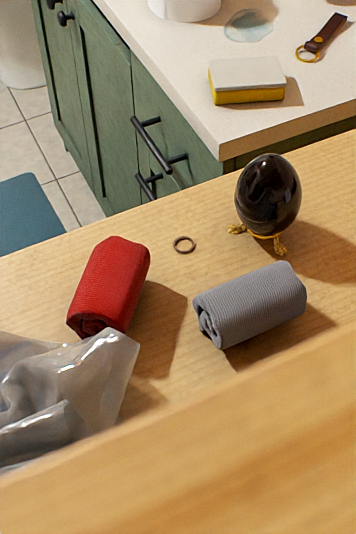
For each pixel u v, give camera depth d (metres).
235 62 0.911
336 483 0.079
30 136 2.135
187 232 0.686
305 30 1.010
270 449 0.081
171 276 0.653
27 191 1.984
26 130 2.153
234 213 0.700
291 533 0.075
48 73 1.800
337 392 0.086
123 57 1.142
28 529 0.076
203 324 0.595
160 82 0.971
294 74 0.944
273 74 0.894
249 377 0.088
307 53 0.974
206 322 0.590
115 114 1.356
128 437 0.083
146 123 1.076
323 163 0.743
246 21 1.024
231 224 0.691
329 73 0.945
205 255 0.668
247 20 1.026
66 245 0.678
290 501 0.078
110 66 1.234
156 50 0.981
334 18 1.011
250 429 0.083
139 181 1.175
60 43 1.575
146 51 0.980
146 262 0.612
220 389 0.087
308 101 0.908
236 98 0.895
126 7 1.054
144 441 0.082
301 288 0.581
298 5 1.053
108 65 1.272
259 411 0.085
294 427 0.083
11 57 2.169
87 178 1.827
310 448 0.081
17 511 0.077
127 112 1.242
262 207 0.617
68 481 0.079
